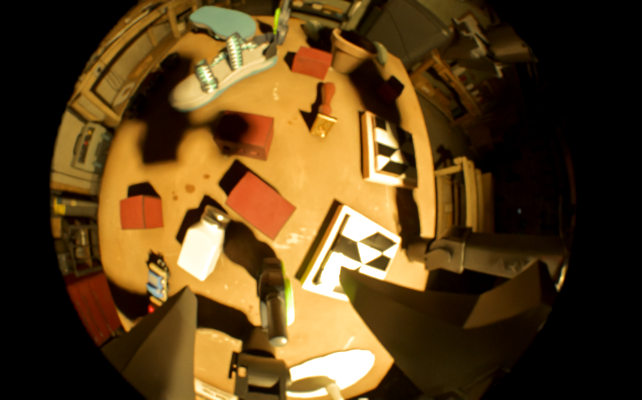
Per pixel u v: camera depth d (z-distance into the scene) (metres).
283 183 0.228
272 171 0.225
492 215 1.099
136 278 0.122
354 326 0.236
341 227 0.225
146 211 0.124
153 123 0.162
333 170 0.253
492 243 0.101
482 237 0.127
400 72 0.380
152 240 0.153
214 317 0.169
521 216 1.729
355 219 0.219
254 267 0.203
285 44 0.259
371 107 0.298
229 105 0.213
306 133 0.246
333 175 0.252
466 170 0.884
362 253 0.218
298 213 0.230
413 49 0.634
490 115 1.324
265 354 0.133
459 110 1.857
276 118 0.234
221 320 0.172
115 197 0.121
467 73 1.040
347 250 0.211
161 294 0.120
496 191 3.103
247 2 1.090
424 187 0.321
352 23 1.068
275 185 0.225
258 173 0.219
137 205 0.113
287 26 0.202
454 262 0.158
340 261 0.207
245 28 0.182
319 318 0.220
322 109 0.226
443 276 1.504
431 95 1.506
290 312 0.104
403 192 0.295
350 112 0.278
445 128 1.881
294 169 0.235
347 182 0.258
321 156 0.249
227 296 0.184
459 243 0.149
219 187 0.201
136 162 0.148
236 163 0.211
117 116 0.369
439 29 0.307
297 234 0.226
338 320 0.229
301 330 0.208
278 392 0.063
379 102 0.309
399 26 0.520
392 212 0.281
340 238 0.210
